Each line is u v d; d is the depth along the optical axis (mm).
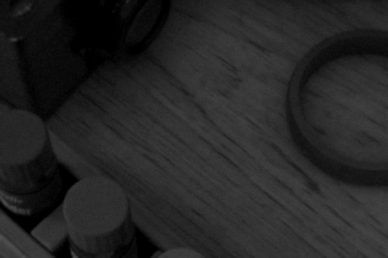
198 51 522
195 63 519
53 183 448
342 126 503
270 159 495
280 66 518
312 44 524
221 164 494
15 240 450
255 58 520
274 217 482
